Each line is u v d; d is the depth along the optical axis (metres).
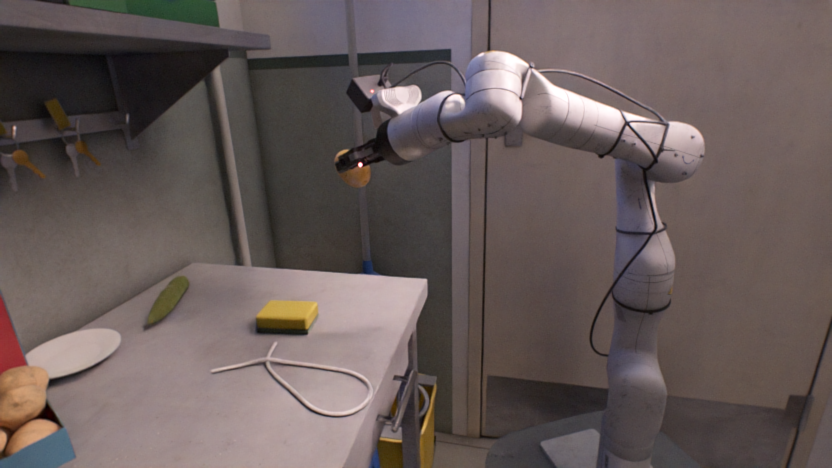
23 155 0.667
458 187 1.222
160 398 0.604
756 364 1.189
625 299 0.761
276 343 0.713
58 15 0.446
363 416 0.559
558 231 1.198
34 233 0.711
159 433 0.543
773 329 1.151
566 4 1.026
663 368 1.253
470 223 1.243
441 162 1.210
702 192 1.086
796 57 0.959
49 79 0.723
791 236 1.072
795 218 1.058
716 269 1.136
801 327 1.133
